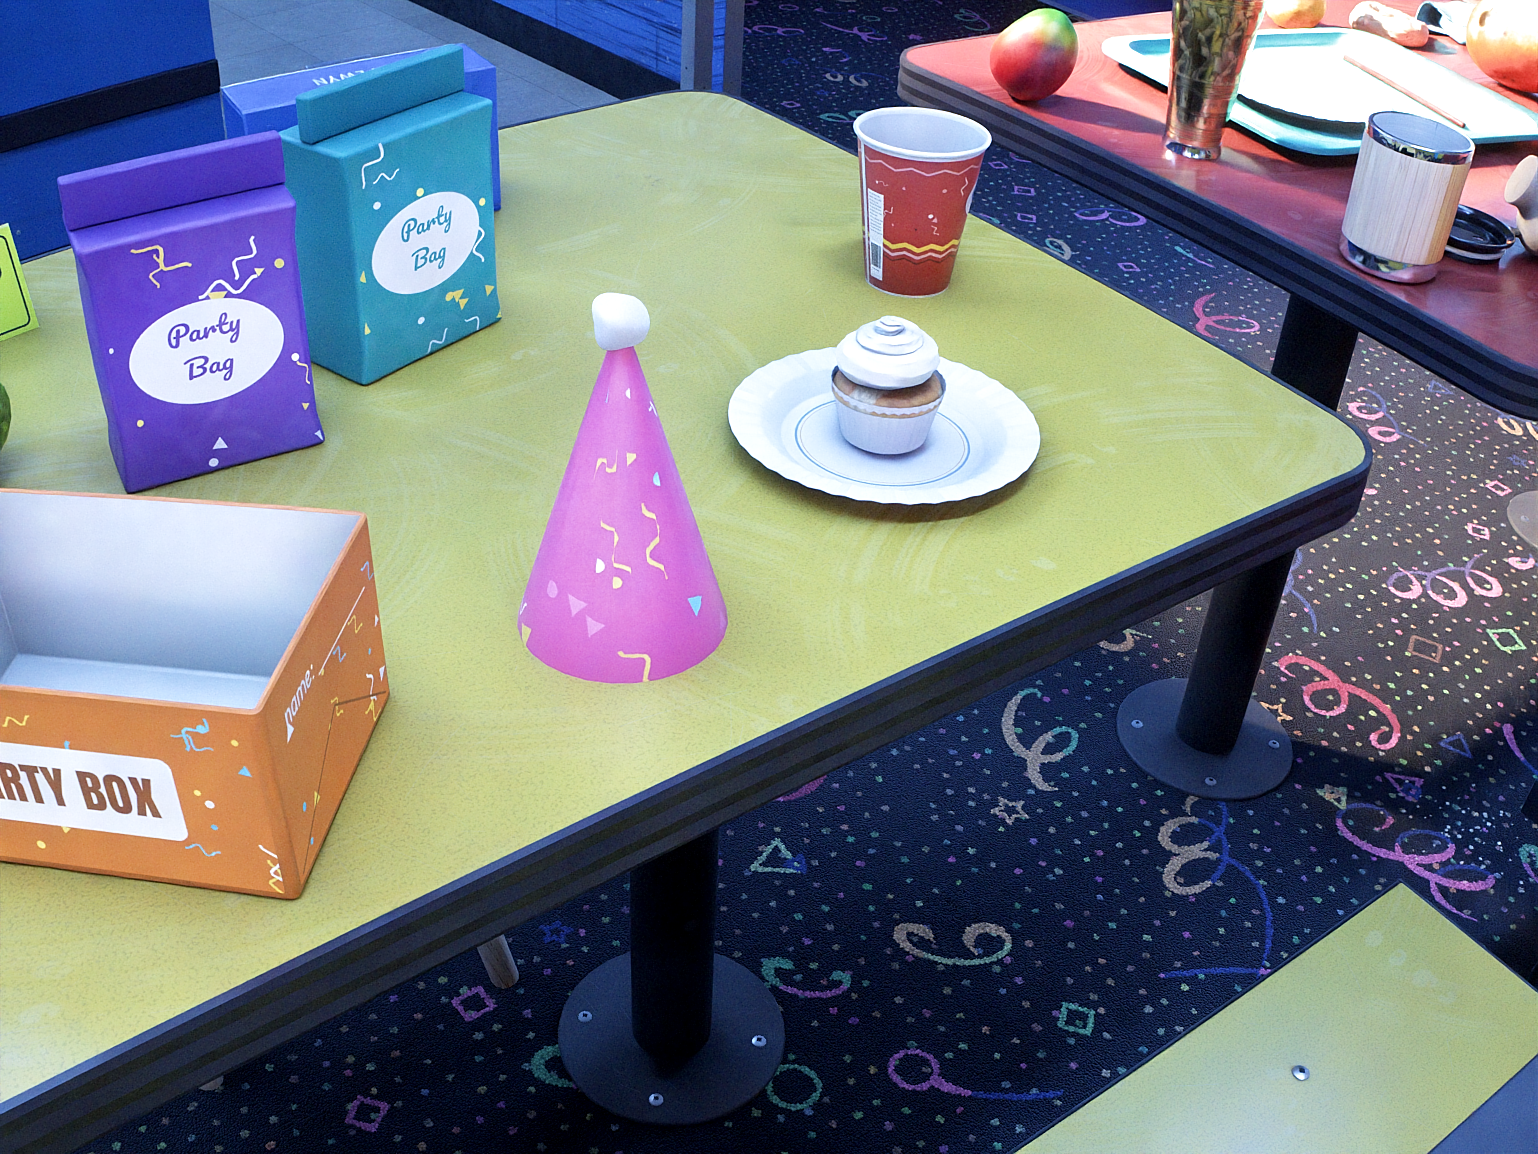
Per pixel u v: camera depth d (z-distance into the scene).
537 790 0.704
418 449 0.891
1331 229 1.198
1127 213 3.000
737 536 0.842
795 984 1.615
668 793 0.709
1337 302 1.158
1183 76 1.233
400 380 0.945
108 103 2.403
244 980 0.624
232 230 0.777
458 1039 1.548
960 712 1.911
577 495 0.717
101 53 2.350
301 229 0.888
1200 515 0.883
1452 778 1.883
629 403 0.690
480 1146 1.466
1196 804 1.824
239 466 0.875
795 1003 1.598
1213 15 1.178
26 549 0.702
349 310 0.906
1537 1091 0.461
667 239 1.097
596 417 0.696
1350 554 2.203
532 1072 1.526
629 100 1.298
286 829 0.627
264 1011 0.632
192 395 0.831
